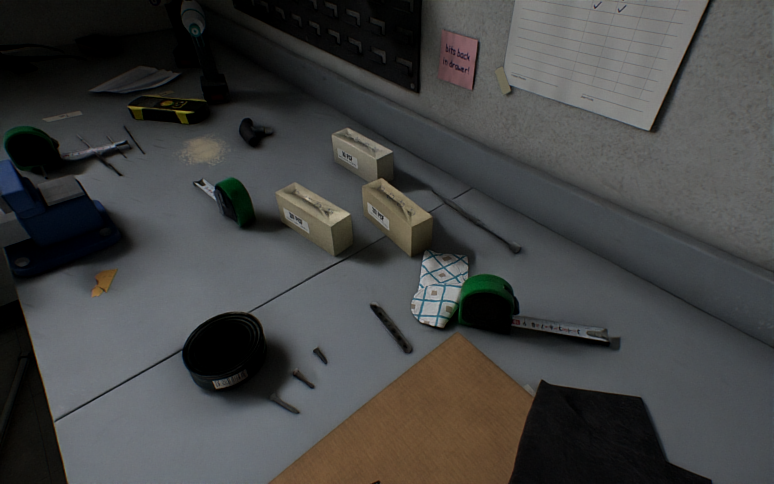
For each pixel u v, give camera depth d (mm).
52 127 1002
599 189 628
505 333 550
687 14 474
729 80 473
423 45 774
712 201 530
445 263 640
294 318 576
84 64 1290
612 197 618
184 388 509
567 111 615
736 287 533
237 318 542
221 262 662
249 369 502
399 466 433
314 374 514
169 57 1340
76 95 1130
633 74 532
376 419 467
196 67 1272
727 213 525
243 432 468
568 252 659
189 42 1259
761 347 536
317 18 986
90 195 804
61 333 575
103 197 798
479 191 785
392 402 480
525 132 682
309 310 586
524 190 704
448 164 820
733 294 539
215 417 481
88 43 1325
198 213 757
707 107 496
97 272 655
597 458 429
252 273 642
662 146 544
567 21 565
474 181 784
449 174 831
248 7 1223
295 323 570
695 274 560
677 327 557
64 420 490
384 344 541
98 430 479
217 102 1094
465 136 784
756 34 446
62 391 515
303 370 518
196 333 527
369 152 785
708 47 475
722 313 558
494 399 481
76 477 447
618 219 603
